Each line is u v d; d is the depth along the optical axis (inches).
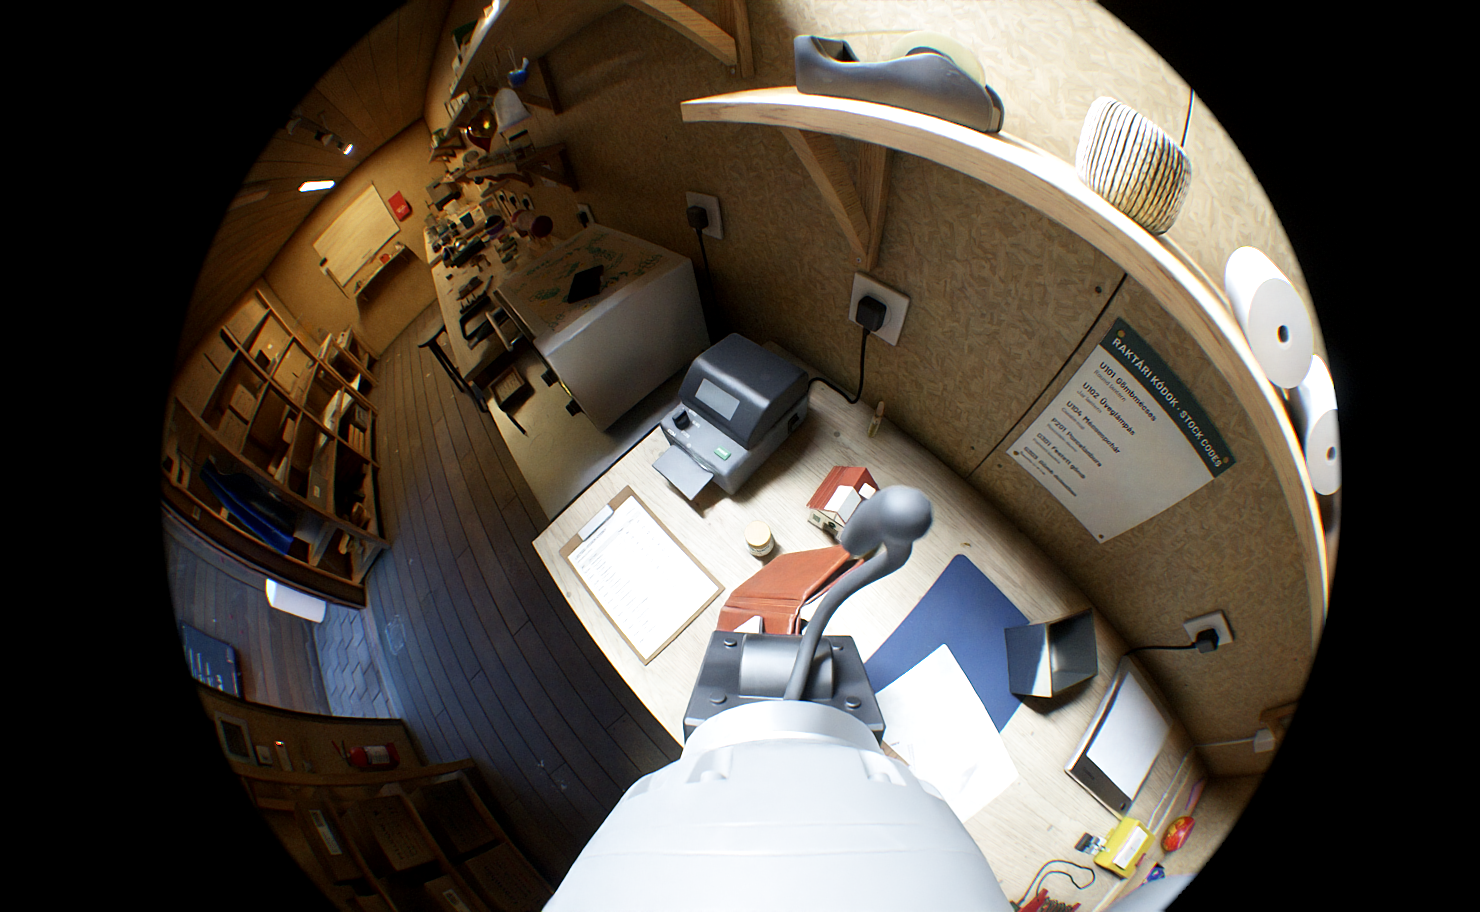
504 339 22.91
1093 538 14.18
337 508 61.33
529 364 35.07
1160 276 2.59
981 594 17.79
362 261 70.99
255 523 21.08
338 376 66.03
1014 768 12.96
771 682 4.59
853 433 23.02
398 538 63.18
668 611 19.11
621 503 22.17
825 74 5.46
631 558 20.57
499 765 41.89
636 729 45.63
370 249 71.05
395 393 89.33
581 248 26.59
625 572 20.23
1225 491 5.41
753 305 25.50
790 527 20.76
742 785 2.09
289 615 42.90
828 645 5.00
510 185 42.81
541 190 35.85
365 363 94.11
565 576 20.51
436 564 59.45
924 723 15.19
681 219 22.97
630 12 7.12
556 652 51.24
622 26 8.34
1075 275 7.94
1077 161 3.48
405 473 71.65
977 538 19.31
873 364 20.76
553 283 24.32
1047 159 4.40
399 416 82.85
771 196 16.02
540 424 30.97
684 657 18.12
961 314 13.55
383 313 96.47
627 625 18.90
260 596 31.15
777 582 9.72
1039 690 12.48
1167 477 8.36
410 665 49.61
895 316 16.35
